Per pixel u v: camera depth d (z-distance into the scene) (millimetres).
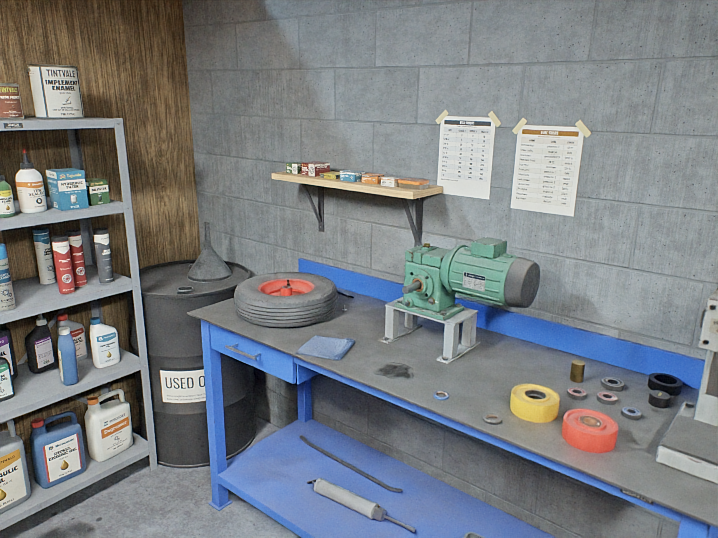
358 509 2254
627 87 1721
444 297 1930
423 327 2185
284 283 2399
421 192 2069
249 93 2735
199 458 2810
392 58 2202
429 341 2062
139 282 2546
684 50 1615
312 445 2686
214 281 2791
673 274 1752
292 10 2460
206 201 3128
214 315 2276
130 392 3091
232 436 2873
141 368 2639
